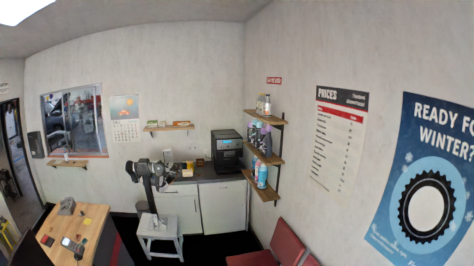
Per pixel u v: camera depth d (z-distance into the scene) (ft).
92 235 2.957
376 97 2.280
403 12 1.430
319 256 3.431
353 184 2.767
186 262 5.970
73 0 2.416
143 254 5.869
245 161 8.539
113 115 6.929
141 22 6.159
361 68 2.488
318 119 3.704
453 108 1.037
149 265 5.373
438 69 1.175
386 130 2.140
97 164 7.082
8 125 14.372
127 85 6.864
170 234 5.630
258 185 5.812
